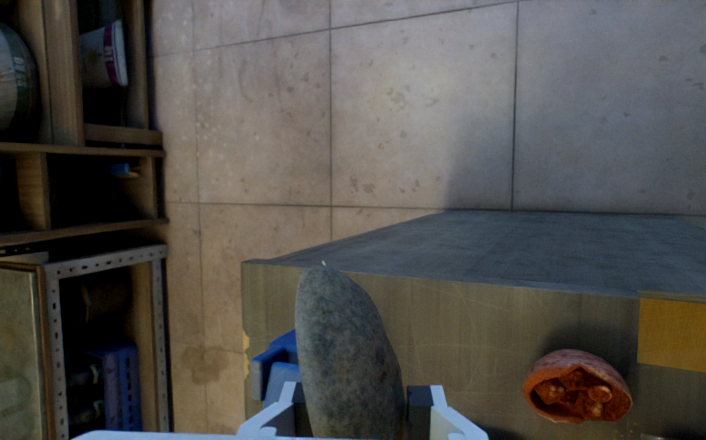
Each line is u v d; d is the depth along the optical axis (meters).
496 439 0.376
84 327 1.341
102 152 1.291
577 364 0.303
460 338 0.380
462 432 0.171
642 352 0.326
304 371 0.178
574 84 0.996
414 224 0.847
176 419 1.596
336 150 1.246
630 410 0.333
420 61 1.129
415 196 1.167
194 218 1.475
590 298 0.337
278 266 0.448
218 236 1.442
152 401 1.522
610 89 0.970
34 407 1.212
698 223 0.930
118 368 1.464
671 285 0.375
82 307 1.324
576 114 1.000
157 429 1.531
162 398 1.541
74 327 1.452
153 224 1.462
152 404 1.523
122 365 1.470
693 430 0.319
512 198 1.071
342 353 0.181
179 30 1.429
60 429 1.231
